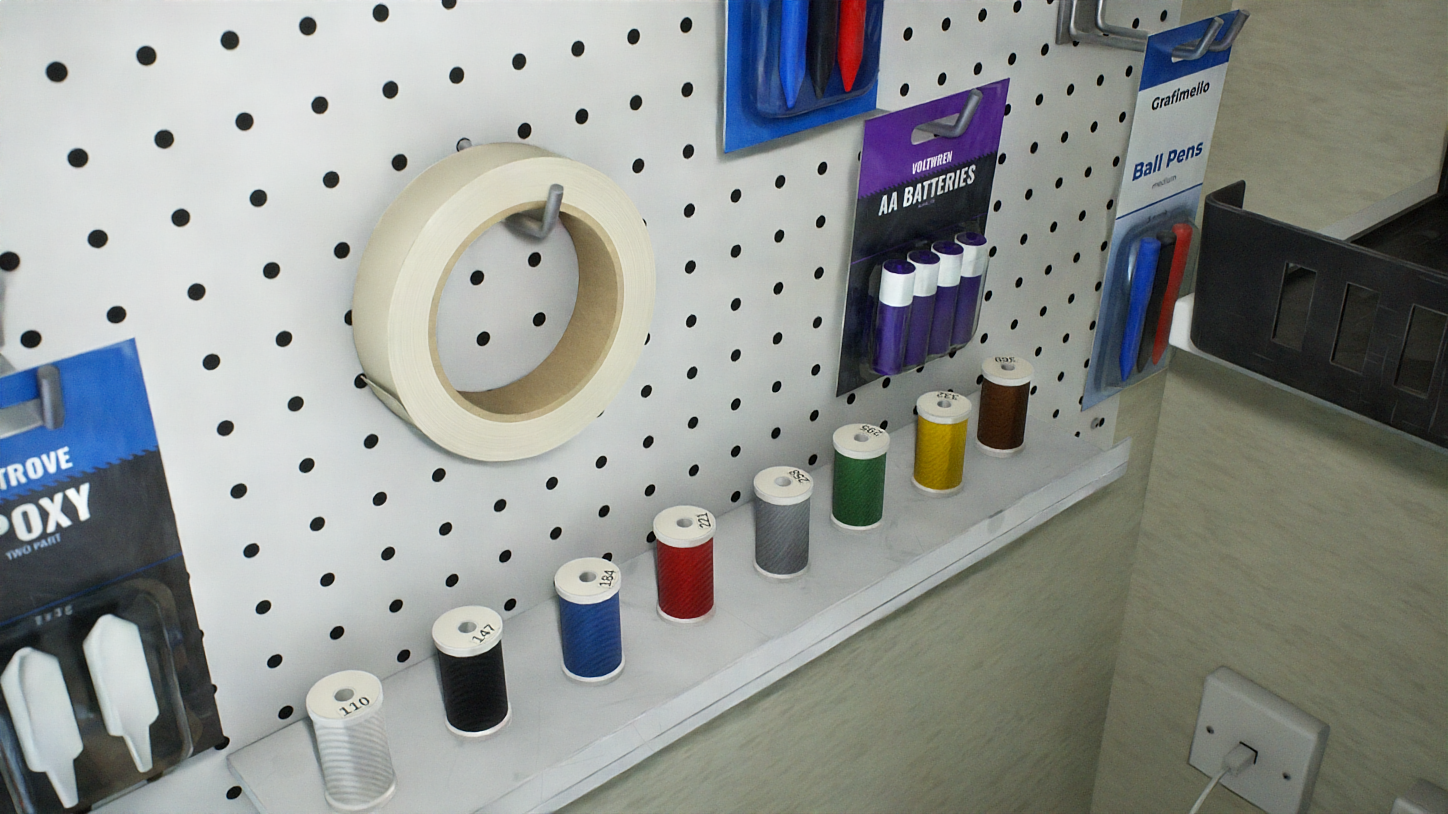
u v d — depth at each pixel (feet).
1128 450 2.269
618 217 1.638
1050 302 2.544
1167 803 3.548
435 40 1.519
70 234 1.340
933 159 1.834
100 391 1.200
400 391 1.520
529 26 1.591
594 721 1.748
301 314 1.538
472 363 1.721
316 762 1.687
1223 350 1.791
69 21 1.268
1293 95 2.668
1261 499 3.026
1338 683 3.028
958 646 2.953
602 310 1.705
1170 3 2.433
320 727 1.562
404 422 1.686
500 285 1.704
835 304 2.141
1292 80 2.659
